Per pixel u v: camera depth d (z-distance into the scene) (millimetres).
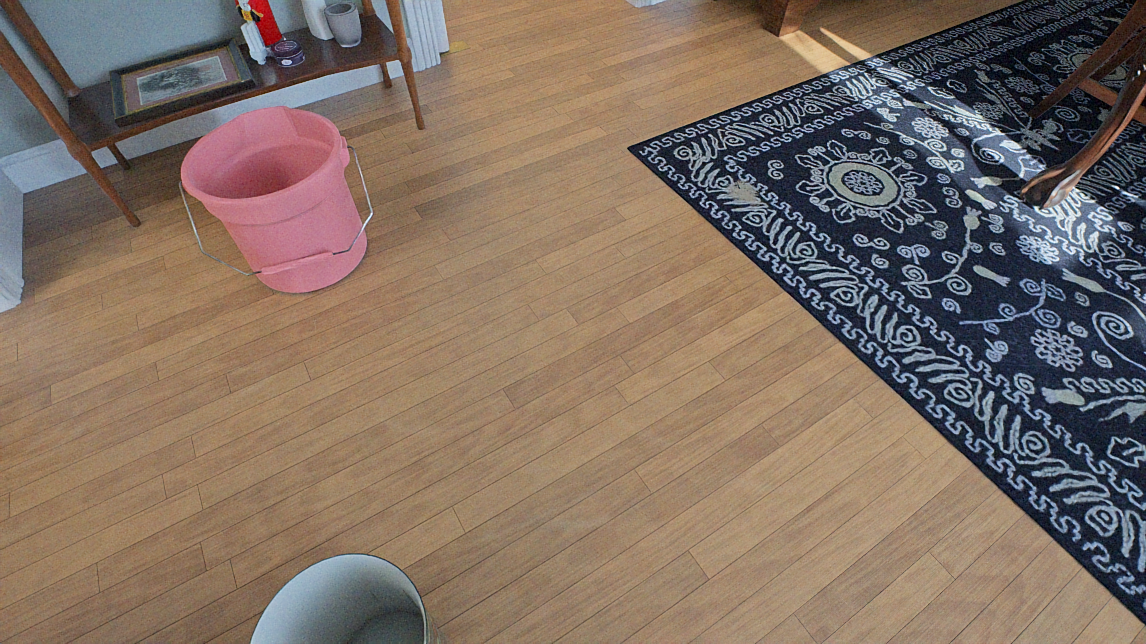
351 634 868
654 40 2079
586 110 1788
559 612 903
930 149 1665
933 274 1352
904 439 1090
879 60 1994
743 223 1459
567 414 1124
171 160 1635
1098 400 1136
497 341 1233
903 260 1380
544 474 1047
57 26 1357
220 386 1160
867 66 1966
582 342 1232
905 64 1979
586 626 890
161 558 948
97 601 903
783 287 1324
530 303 1299
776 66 1968
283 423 1109
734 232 1439
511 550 963
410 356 1208
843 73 1933
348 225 1286
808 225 1456
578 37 2091
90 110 1368
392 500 1015
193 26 1516
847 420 1115
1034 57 2030
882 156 1641
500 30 2126
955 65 1981
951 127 1738
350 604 818
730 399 1145
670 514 1001
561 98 1832
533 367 1192
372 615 881
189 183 1095
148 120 1337
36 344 1224
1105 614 892
